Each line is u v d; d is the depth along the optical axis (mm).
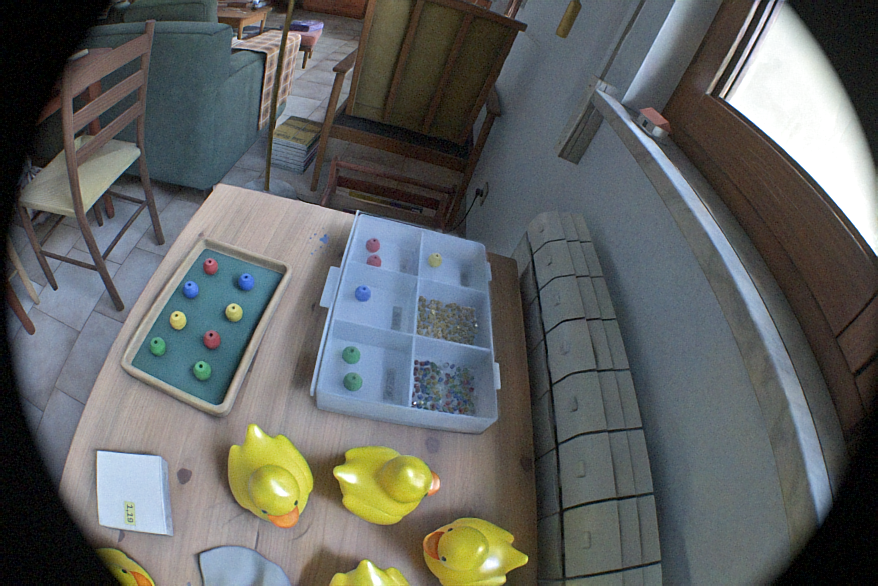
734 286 300
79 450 227
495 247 1259
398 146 1642
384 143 1631
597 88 675
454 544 259
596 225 683
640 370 475
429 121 1604
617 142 657
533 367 526
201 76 978
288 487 250
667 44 554
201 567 218
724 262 319
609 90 674
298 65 2768
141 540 208
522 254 675
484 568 268
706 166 522
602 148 711
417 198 1415
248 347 368
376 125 1692
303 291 463
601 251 648
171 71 940
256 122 1526
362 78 1467
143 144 918
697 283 408
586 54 857
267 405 355
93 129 894
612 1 737
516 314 555
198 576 213
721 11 460
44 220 1001
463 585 262
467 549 254
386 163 2063
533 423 479
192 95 1022
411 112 1608
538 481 420
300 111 2209
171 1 890
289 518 249
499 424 428
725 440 302
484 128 1577
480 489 368
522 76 1438
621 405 410
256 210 526
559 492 401
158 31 834
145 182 1010
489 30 1229
